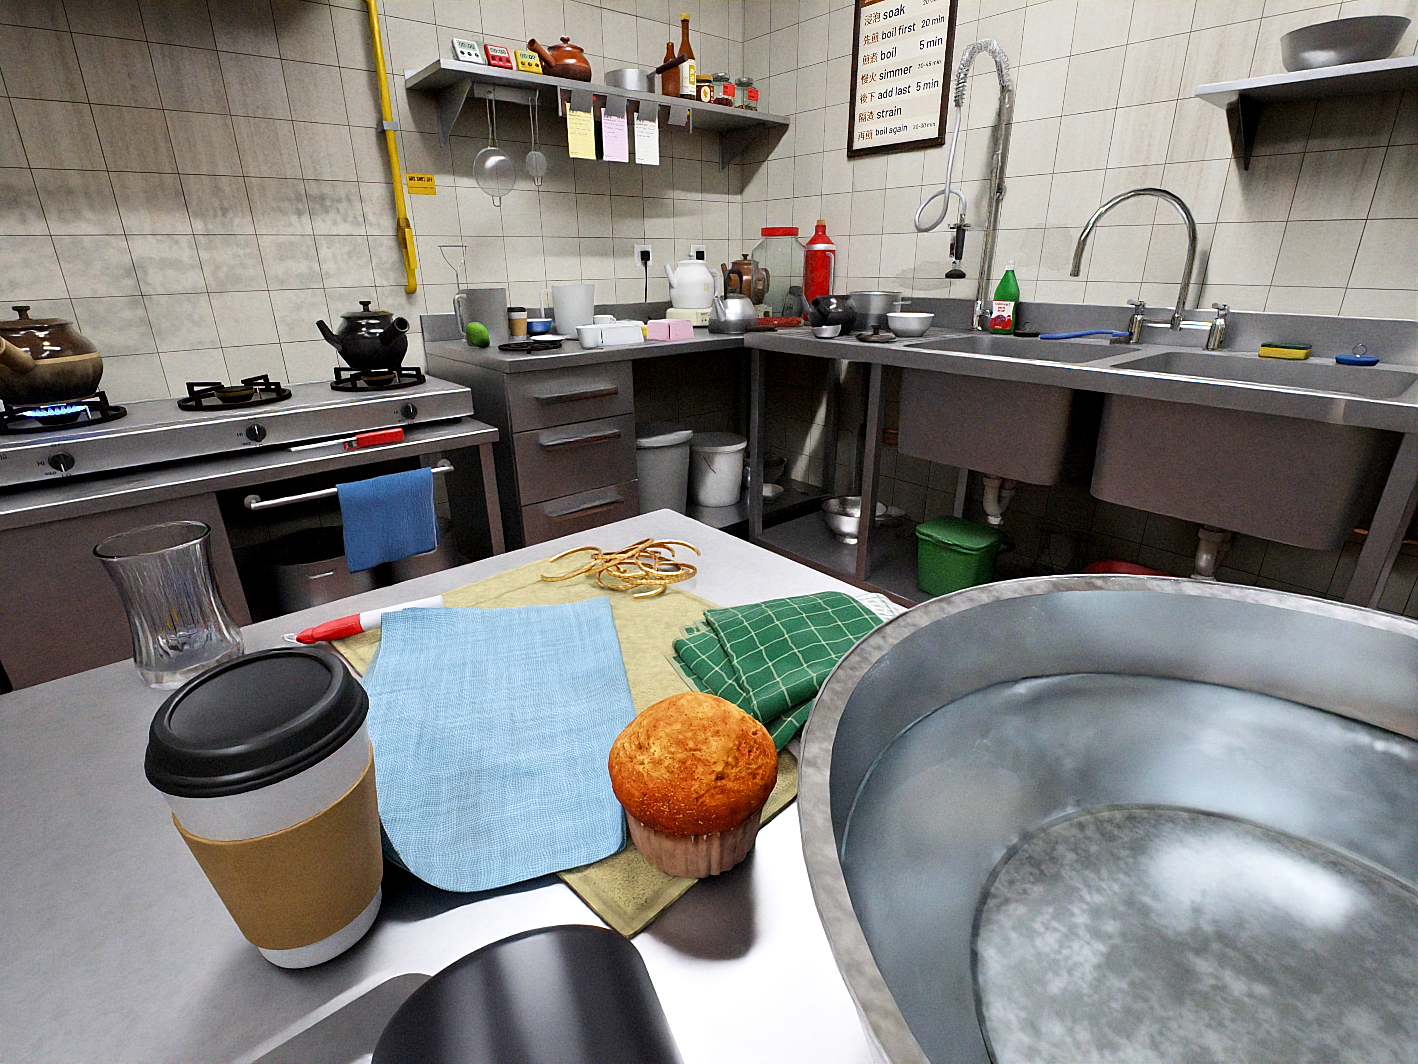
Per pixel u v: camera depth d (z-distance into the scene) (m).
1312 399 1.203
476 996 0.142
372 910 0.259
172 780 0.200
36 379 1.423
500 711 0.379
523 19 2.220
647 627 0.475
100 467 1.435
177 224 1.807
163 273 1.817
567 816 0.309
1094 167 1.928
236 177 1.860
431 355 2.274
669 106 2.319
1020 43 1.992
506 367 1.846
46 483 1.437
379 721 0.374
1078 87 1.907
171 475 1.482
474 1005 0.141
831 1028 0.226
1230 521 1.390
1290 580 1.812
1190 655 0.298
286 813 0.213
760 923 0.263
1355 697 0.271
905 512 2.610
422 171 2.157
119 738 0.369
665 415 3.060
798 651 0.388
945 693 0.287
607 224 2.621
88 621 1.413
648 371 2.935
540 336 2.275
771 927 0.262
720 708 0.281
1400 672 0.261
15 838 0.302
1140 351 1.760
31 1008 0.231
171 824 0.311
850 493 2.850
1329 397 1.184
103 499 1.361
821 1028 0.226
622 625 0.478
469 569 0.574
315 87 1.917
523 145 2.336
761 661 0.394
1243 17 1.602
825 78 2.522
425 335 2.287
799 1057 0.218
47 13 1.543
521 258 2.443
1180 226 1.808
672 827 0.258
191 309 1.878
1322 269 1.610
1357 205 1.536
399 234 2.114
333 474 2.238
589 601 0.493
